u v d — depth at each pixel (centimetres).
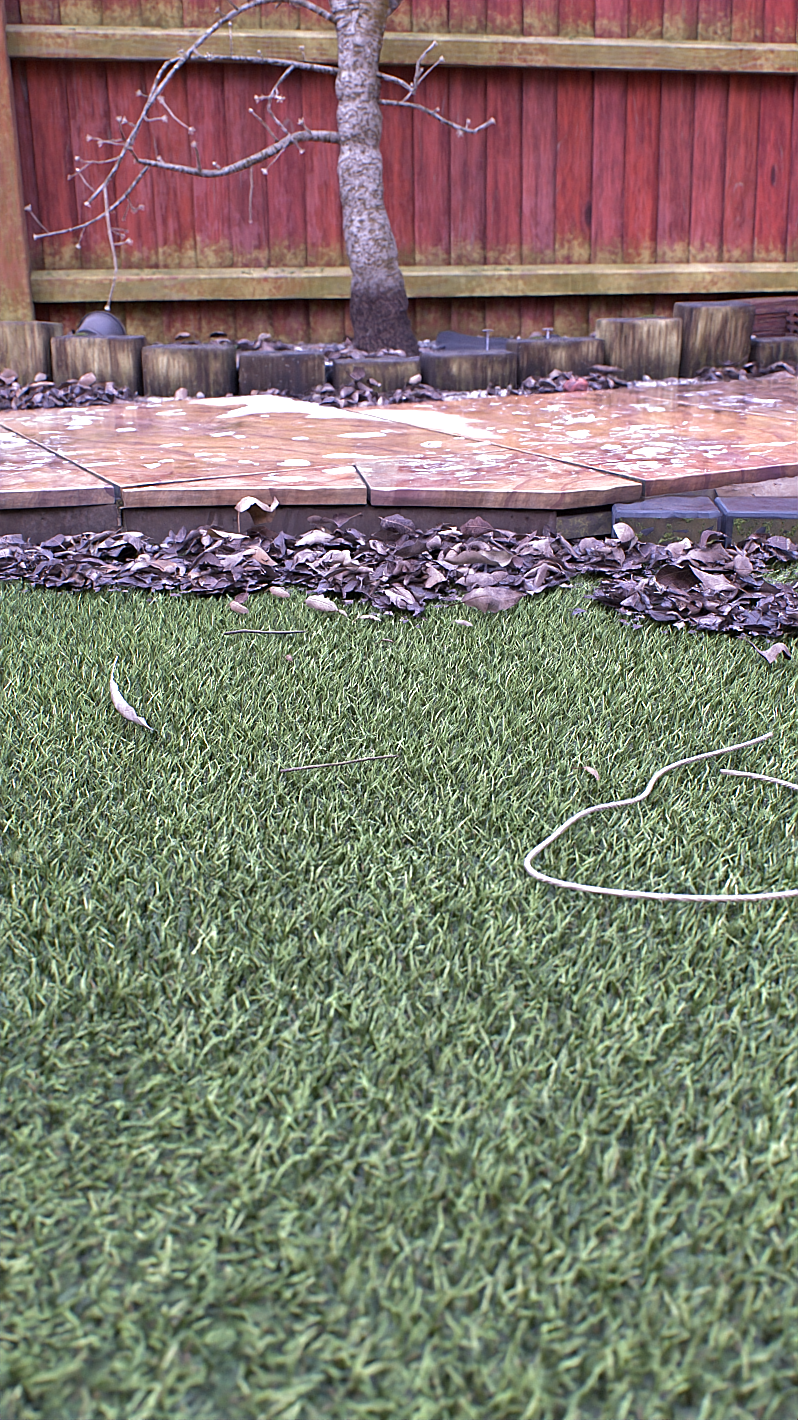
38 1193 52.6
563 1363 43.8
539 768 96.5
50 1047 61.7
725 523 154.7
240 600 134.9
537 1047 61.7
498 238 340.4
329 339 341.0
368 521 159.7
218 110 317.9
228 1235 51.4
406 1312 47.6
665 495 163.6
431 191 333.7
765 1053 62.7
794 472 173.5
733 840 83.3
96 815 86.4
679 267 348.8
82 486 158.9
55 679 113.8
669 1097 58.8
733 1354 45.7
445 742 98.5
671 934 71.0
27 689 112.2
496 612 131.4
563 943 72.6
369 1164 53.9
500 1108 58.0
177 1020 63.6
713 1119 58.0
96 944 70.3
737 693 108.6
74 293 320.6
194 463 175.7
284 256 331.8
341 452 184.4
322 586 139.5
